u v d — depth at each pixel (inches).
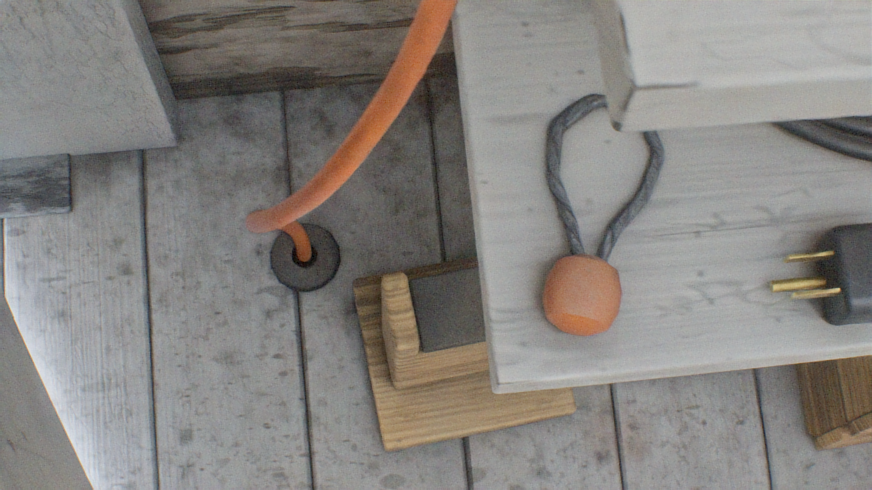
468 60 19.18
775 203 18.75
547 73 19.16
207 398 29.59
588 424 29.69
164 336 29.94
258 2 27.30
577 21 19.40
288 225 26.58
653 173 18.63
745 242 18.58
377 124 14.89
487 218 18.56
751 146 18.97
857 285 17.41
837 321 17.91
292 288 30.21
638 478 29.41
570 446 29.55
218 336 29.98
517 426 29.64
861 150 18.74
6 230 30.48
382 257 30.59
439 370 27.72
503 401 29.14
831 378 27.81
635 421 29.75
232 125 31.33
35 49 25.25
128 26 24.83
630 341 18.15
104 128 29.54
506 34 19.31
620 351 18.11
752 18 8.27
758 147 18.97
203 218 30.70
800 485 29.45
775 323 18.28
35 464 22.92
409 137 31.38
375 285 29.75
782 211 18.72
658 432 29.70
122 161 31.01
